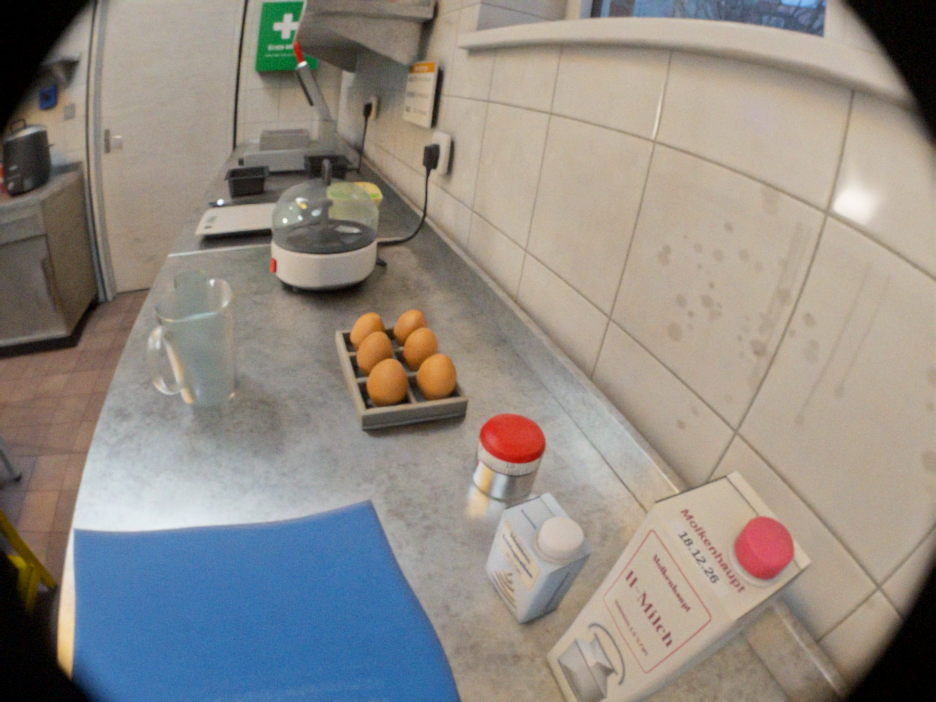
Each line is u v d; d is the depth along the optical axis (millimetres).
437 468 440
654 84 375
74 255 1767
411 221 1038
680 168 371
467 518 392
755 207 304
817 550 257
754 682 246
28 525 924
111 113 1748
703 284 370
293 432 449
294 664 247
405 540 362
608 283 494
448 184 893
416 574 335
